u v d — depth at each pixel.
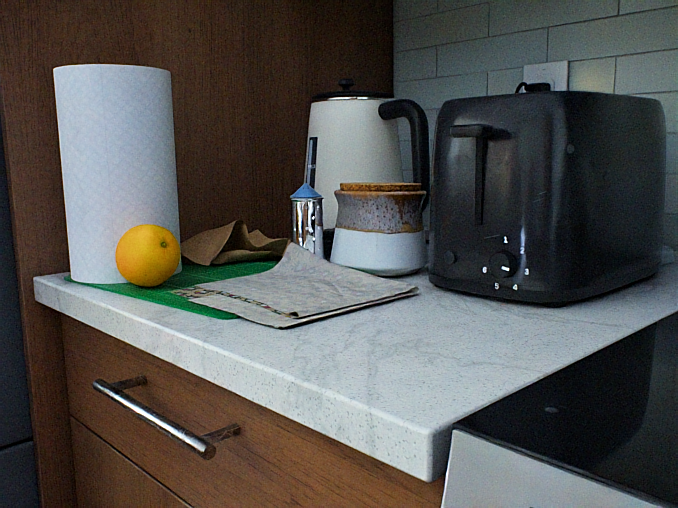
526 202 0.554
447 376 0.400
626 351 0.431
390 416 0.343
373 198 0.691
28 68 0.726
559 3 0.902
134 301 0.617
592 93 0.558
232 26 0.903
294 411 0.404
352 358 0.438
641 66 0.833
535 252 0.555
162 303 0.600
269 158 0.973
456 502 0.314
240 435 0.508
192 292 0.634
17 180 0.730
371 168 0.848
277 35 0.958
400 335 0.490
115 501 0.721
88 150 0.666
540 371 0.407
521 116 0.551
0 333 0.765
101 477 0.744
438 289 0.648
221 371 0.464
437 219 0.627
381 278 0.650
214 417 0.535
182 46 0.854
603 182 0.572
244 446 0.506
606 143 0.570
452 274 0.617
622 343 0.449
